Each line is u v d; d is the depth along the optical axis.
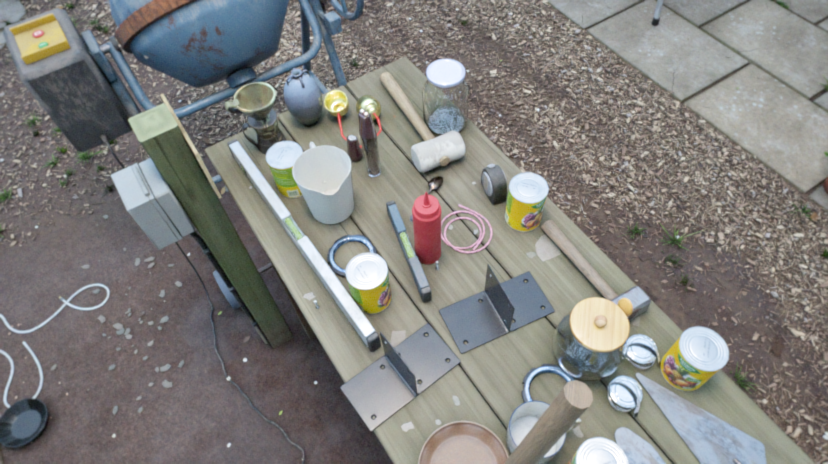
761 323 1.895
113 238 2.170
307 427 1.754
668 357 0.985
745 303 1.937
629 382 0.989
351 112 1.402
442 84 1.219
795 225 2.093
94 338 1.943
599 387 1.005
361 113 1.140
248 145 1.353
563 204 2.199
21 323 1.984
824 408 1.740
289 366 1.866
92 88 1.377
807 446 1.684
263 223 1.225
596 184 2.229
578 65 2.625
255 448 1.724
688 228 2.106
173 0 1.313
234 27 1.401
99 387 1.848
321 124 1.383
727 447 0.939
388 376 1.025
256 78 1.590
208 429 1.760
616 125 2.412
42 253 2.144
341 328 1.083
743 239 2.072
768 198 2.184
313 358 1.878
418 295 1.117
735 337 1.871
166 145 1.105
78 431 1.771
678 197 2.200
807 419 1.725
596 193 2.223
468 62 2.666
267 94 1.257
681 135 2.376
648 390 0.994
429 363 1.036
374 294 1.036
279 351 1.896
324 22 1.696
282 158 1.192
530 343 1.054
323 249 1.183
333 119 1.391
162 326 1.960
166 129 1.083
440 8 2.891
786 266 2.018
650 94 2.514
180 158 1.145
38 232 2.200
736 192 2.191
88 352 1.917
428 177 1.280
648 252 2.061
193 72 1.463
